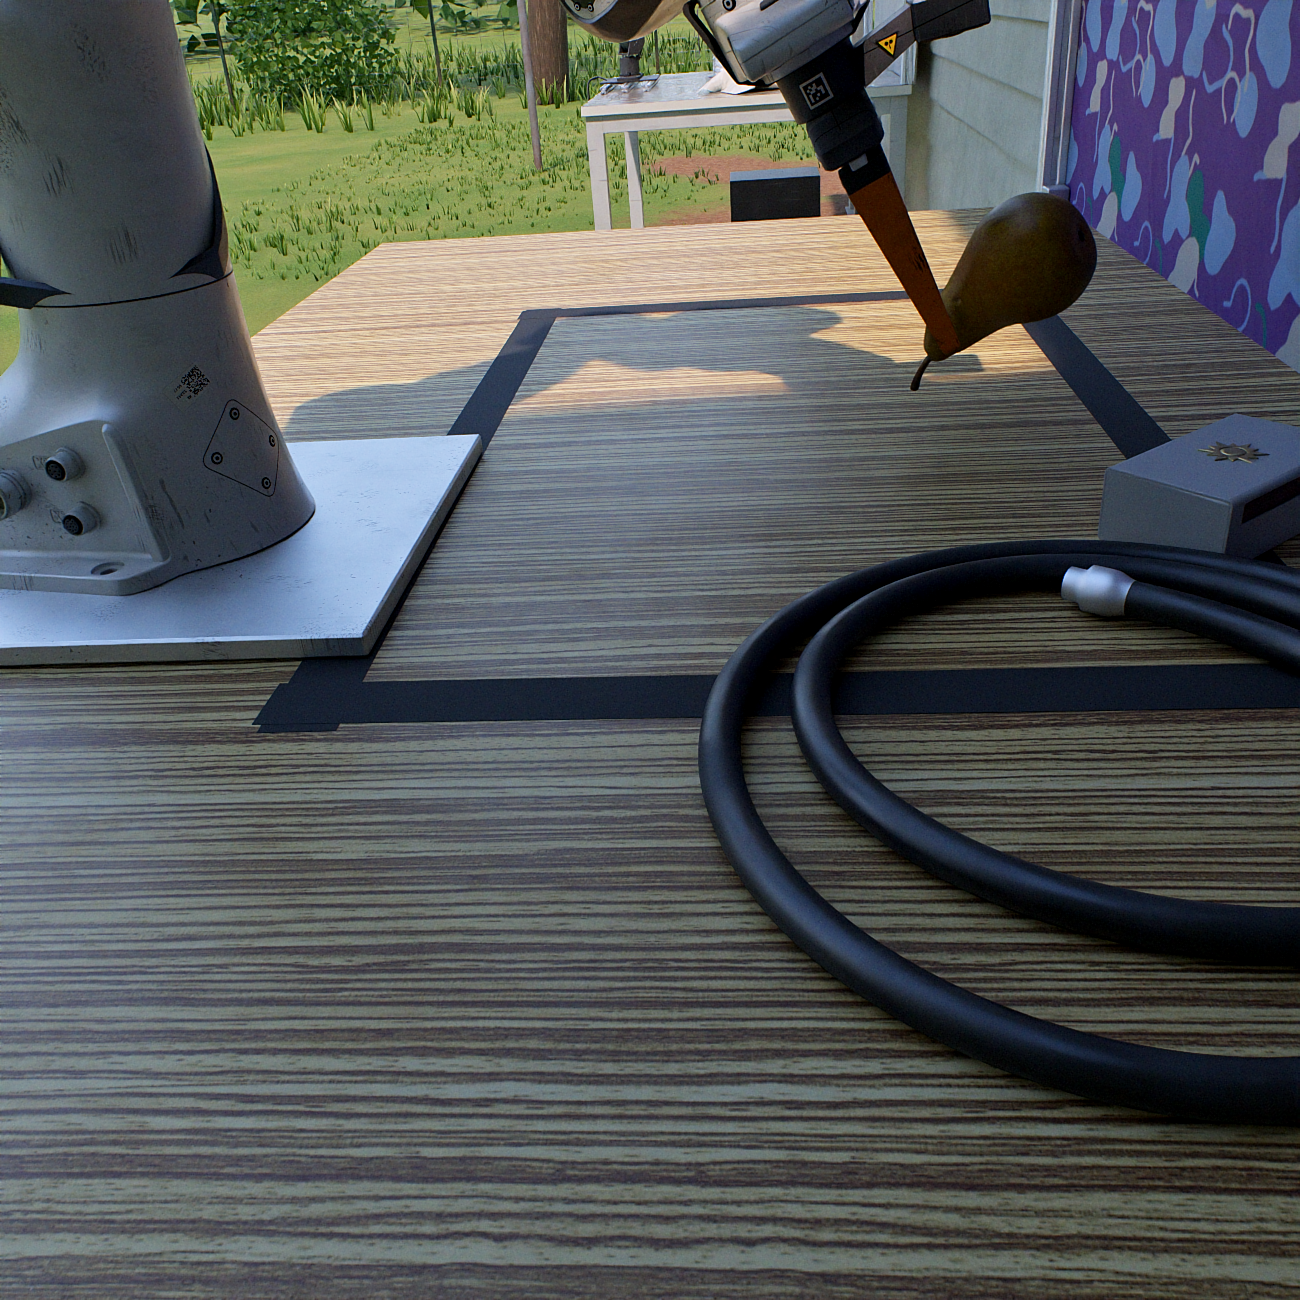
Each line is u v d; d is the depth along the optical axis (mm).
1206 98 1022
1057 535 648
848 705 511
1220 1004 353
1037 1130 319
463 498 756
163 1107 346
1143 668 521
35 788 498
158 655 585
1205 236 1033
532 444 839
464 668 563
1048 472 728
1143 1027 347
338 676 564
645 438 834
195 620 597
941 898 401
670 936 394
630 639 577
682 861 428
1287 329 879
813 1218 301
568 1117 333
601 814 455
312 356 1098
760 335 1055
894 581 588
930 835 406
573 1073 347
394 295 1307
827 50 699
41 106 546
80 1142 337
